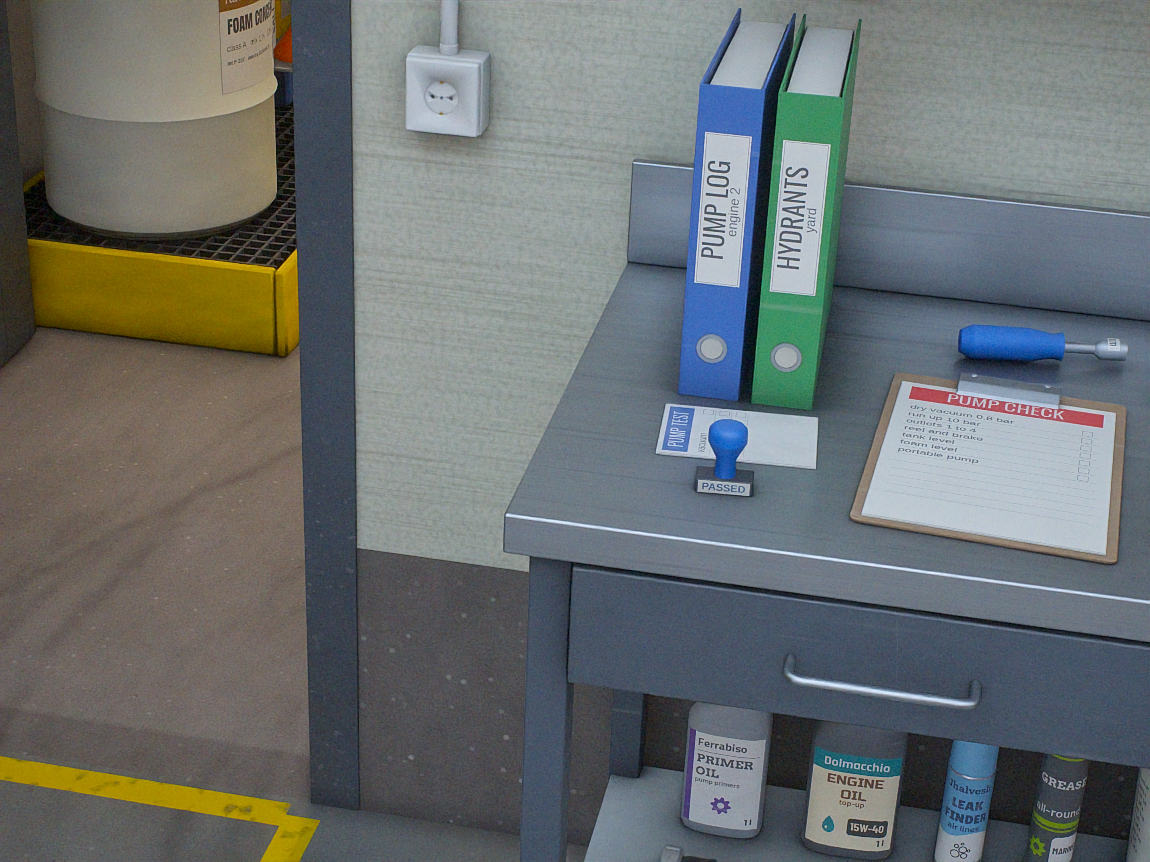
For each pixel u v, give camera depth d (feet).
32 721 9.518
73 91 12.995
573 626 5.768
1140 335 6.960
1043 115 7.003
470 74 7.186
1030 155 7.076
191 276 13.168
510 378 7.893
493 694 8.582
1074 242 7.001
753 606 5.615
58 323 13.539
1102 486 5.888
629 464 5.937
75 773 9.162
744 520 5.658
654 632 5.721
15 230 12.899
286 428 12.380
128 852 8.682
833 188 5.977
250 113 13.377
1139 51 6.839
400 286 7.812
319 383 8.058
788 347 6.233
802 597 5.584
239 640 10.219
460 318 7.821
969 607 5.466
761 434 6.133
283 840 8.792
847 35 6.574
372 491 8.258
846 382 6.515
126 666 9.966
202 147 13.178
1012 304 7.148
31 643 10.117
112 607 10.451
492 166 7.510
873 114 7.125
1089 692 5.519
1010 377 6.602
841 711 5.711
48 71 13.103
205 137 13.159
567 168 7.452
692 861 7.539
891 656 5.596
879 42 7.007
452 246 7.690
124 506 11.418
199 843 8.756
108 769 9.206
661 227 7.291
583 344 7.762
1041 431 6.202
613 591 5.687
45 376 12.905
